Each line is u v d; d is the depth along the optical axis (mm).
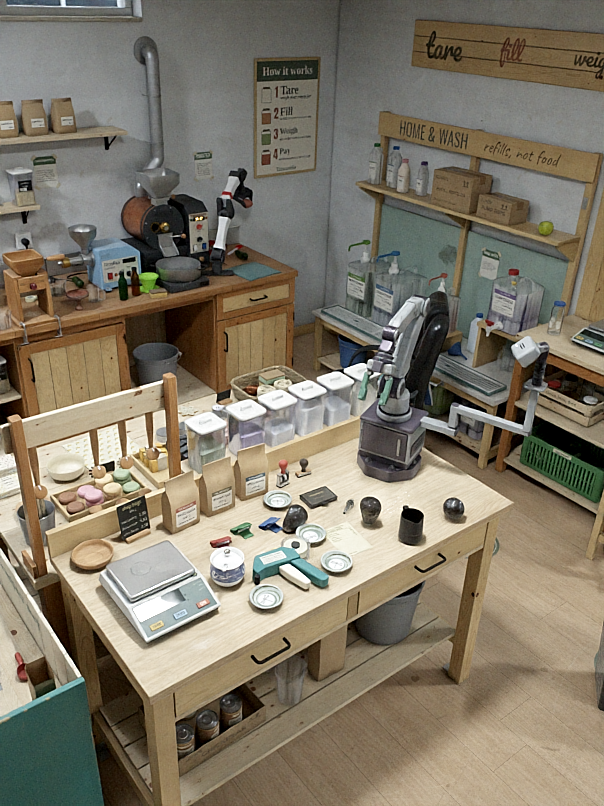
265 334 4908
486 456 4363
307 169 5392
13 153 4149
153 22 4325
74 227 4272
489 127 4356
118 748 2485
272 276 4708
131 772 2411
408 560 2344
